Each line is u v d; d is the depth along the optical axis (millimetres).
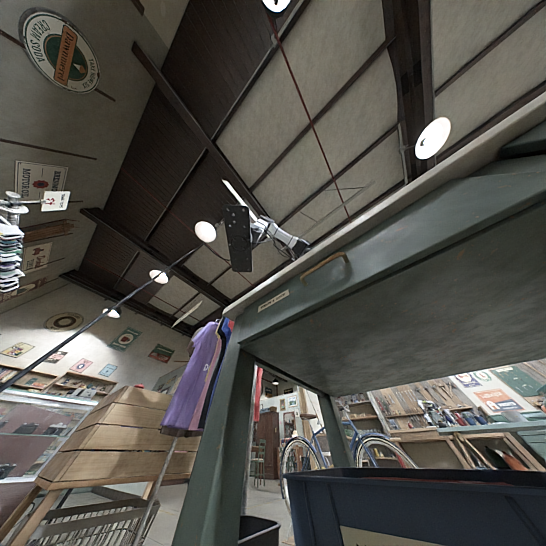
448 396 3322
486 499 137
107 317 5286
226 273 4903
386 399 3907
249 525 353
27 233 2608
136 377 5061
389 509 165
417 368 455
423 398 3527
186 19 2071
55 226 2906
